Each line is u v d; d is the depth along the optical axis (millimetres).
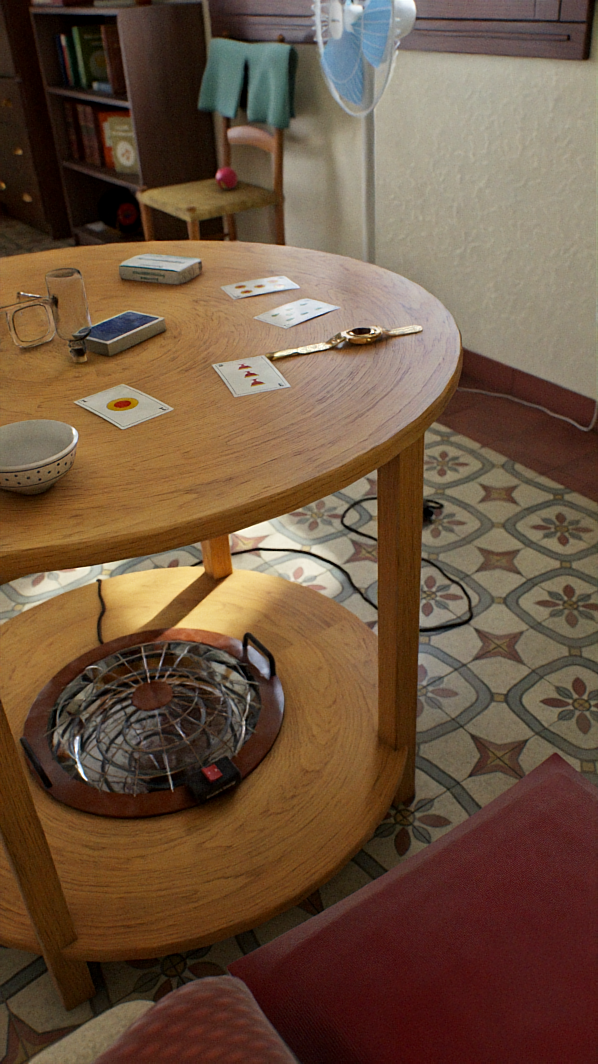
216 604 1614
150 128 3337
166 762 1262
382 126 2678
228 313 1113
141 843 1181
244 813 1214
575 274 2270
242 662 1465
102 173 3735
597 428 2381
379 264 2921
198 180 3536
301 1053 597
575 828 697
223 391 910
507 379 2602
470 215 2504
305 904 1231
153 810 1218
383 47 1932
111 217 3943
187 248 1379
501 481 2182
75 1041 511
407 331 1022
